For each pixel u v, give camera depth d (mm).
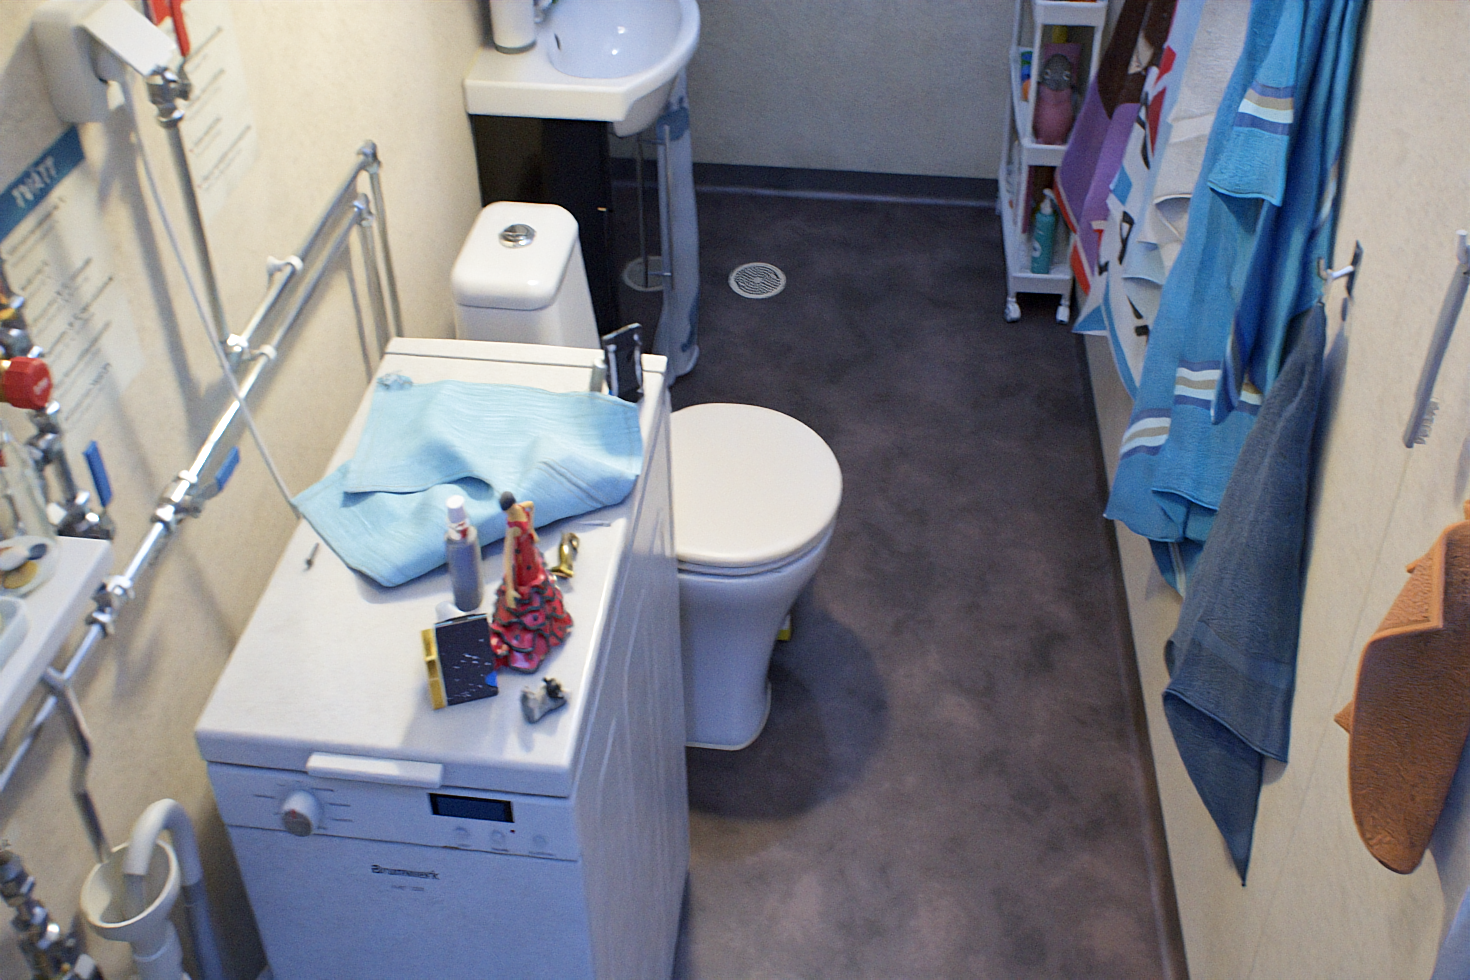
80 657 1133
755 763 2363
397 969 1410
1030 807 2292
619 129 2285
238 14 1420
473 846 1283
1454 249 1195
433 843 1288
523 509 1259
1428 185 1258
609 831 1433
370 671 1295
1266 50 1665
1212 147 1800
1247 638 1611
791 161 3850
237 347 1388
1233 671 1656
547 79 2189
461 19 2171
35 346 1048
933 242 3701
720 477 2195
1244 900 1729
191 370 1357
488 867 1304
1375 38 1410
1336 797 1421
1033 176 3410
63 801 1171
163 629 1326
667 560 1775
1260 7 1654
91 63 1105
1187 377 1930
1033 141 3244
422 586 1381
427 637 1244
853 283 3550
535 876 1303
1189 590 1796
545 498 1420
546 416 1589
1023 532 2811
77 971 1036
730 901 2157
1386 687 1135
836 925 2125
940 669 2526
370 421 1584
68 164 1133
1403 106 1326
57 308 1127
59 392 1135
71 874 1188
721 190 3915
